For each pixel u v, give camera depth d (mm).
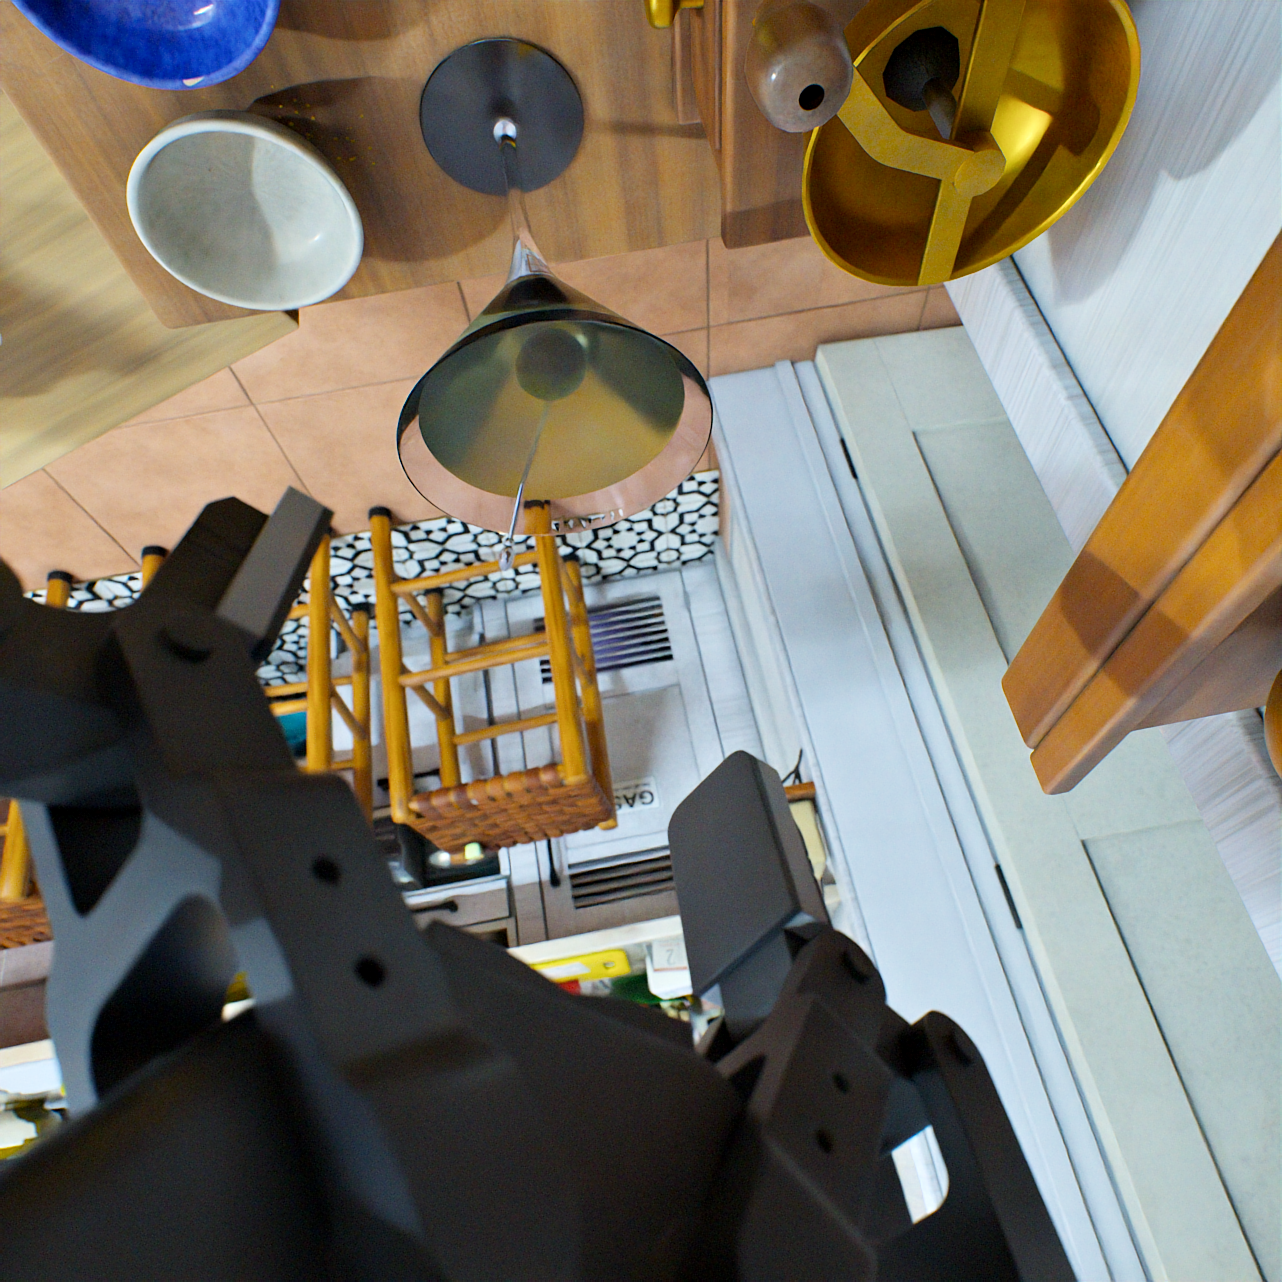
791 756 1892
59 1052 82
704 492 2104
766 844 141
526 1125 64
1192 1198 1092
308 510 122
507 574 2245
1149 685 177
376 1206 57
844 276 1634
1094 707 199
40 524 1807
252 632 97
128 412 720
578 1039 85
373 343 1576
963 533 1564
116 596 2045
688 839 158
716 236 467
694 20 354
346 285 452
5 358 659
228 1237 56
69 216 579
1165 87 384
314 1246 58
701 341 1706
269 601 103
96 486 1747
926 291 1700
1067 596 202
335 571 2110
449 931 86
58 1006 83
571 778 1624
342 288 453
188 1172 57
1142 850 1305
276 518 116
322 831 75
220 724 84
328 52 360
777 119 216
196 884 72
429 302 1524
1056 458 502
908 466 1615
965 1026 1229
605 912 1954
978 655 1437
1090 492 474
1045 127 311
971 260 327
